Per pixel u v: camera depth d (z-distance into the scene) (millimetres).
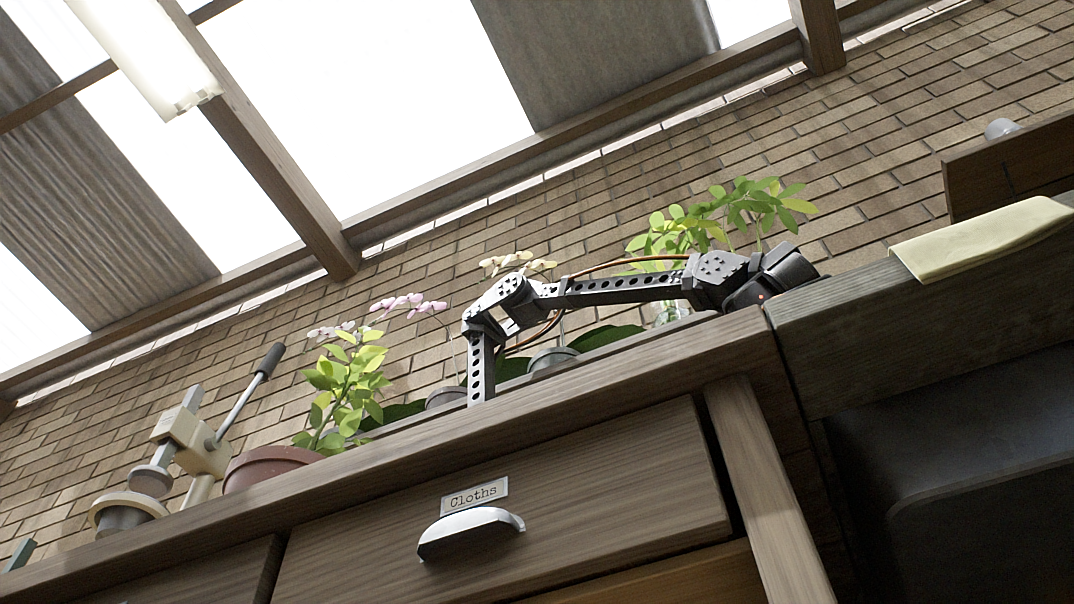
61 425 2636
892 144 1721
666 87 2208
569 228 2092
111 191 2513
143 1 1891
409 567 571
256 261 2624
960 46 1905
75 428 2566
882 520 558
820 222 1624
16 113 2266
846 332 550
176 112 2065
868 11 2090
